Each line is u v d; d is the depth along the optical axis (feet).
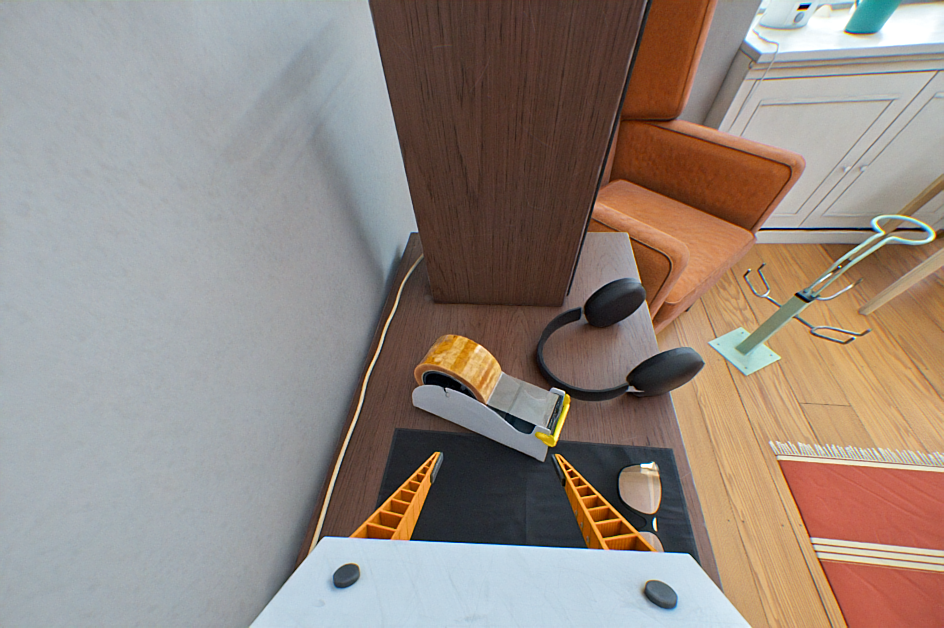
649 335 1.514
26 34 0.483
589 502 0.460
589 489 0.489
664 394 1.340
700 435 3.646
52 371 0.533
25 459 0.508
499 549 0.259
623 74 0.874
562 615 0.198
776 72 3.612
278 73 0.988
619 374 1.409
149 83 0.647
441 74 0.915
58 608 0.558
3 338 0.479
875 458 3.370
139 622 0.689
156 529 0.712
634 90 3.471
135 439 0.660
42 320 0.518
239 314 0.898
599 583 0.223
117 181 0.604
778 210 4.884
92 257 0.575
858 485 3.228
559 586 0.221
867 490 3.198
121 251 0.617
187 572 0.791
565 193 1.162
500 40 0.844
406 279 1.793
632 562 0.242
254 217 0.930
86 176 0.560
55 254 0.528
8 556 0.497
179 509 0.761
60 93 0.522
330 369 1.388
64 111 0.528
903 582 2.788
